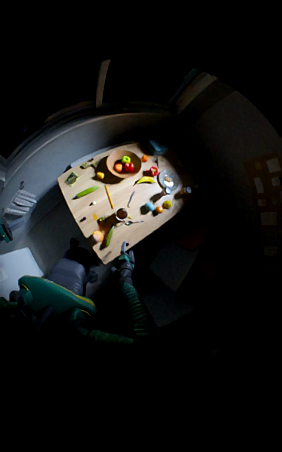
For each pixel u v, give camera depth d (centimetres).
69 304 32.4
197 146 100.9
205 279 96.5
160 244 163.4
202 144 91.4
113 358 66.6
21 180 34.0
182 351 91.7
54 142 34.6
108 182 68.0
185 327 96.5
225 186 103.1
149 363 87.2
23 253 77.7
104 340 18.2
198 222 160.4
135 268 152.1
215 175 108.6
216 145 74.1
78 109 25.2
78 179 61.2
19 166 22.3
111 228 66.9
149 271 159.1
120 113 40.1
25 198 47.3
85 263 80.5
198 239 90.9
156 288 164.3
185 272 90.9
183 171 87.8
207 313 170.8
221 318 123.8
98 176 63.1
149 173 76.9
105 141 69.7
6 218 37.5
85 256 85.6
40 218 104.9
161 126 75.7
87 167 62.1
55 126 25.9
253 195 64.0
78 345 54.2
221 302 168.6
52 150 39.7
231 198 103.2
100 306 135.3
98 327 131.6
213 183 120.5
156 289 164.4
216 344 61.4
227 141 55.4
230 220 122.6
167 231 116.1
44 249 109.6
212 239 150.3
